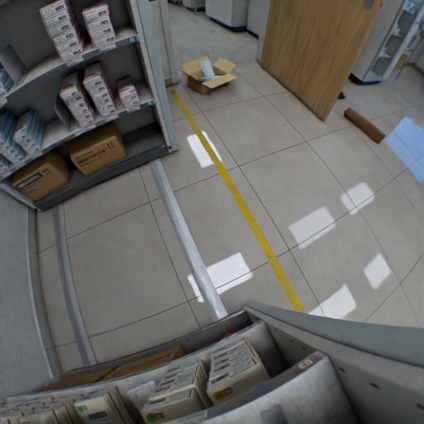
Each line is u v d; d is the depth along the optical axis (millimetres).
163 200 1142
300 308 882
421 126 1594
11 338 526
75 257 987
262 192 1166
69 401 303
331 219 1089
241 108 1501
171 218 1093
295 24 1148
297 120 1455
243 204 1132
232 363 320
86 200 1147
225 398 241
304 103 1547
